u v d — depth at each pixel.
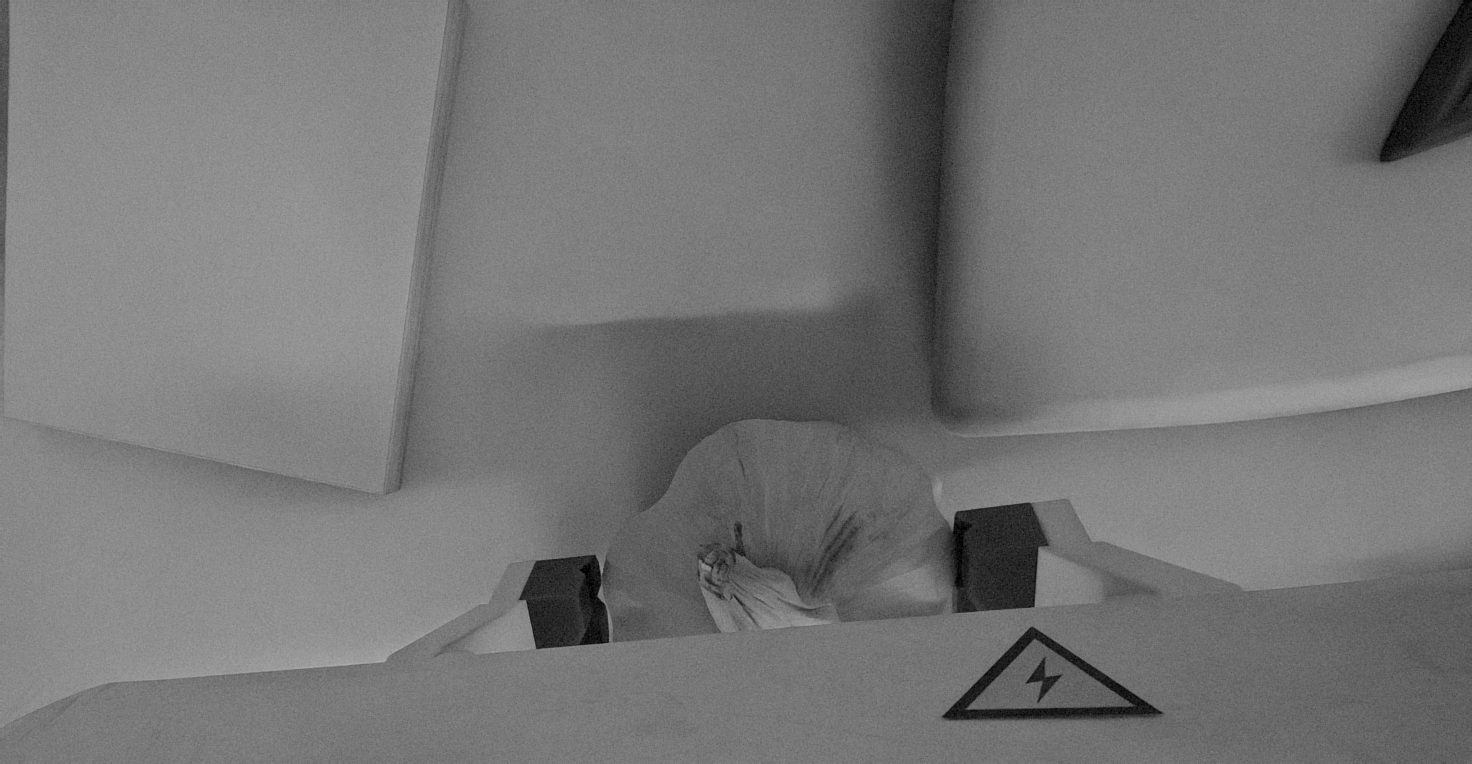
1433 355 0.136
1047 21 0.133
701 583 0.134
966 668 0.097
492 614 0.152
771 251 0.160
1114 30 0.132
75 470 0.201
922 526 0.139
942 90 0.148
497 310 0.173
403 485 0.186
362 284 0.167
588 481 0.178
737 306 0.164
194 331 0.177
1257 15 0.130
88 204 0.174
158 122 0.167
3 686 0.222
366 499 0.189
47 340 0.184
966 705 0.092
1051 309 0.142
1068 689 0.090
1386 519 0.152
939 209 0.148
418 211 0.162
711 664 0.109
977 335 0.146
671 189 0.161
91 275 0.178
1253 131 0.132
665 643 0.116
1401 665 0.082
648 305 0.167
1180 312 0.139
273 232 0.168
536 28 0.158
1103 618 0.098
